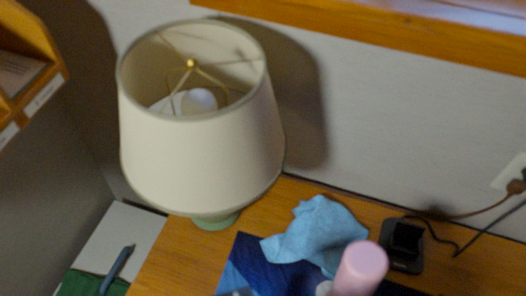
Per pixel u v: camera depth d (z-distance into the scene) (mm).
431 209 919
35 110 673
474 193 826
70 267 1374
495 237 883
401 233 838
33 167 1068
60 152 1156
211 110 621
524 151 697
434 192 868
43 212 1159
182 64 720
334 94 742
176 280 817
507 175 748
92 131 1179
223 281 816
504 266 844
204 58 714
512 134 677
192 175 571
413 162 815
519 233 880
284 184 958
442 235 884
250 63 675
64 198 1235
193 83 784
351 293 633
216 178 582
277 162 663
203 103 610
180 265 836
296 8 612
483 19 520
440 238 880
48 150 1105
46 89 684
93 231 1452
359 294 627
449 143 741
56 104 1085
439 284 819
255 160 602
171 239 870
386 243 856
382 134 782
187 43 671
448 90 651
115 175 1374
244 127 549
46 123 1069
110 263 1313
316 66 705
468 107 664
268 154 625
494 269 839
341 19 601
